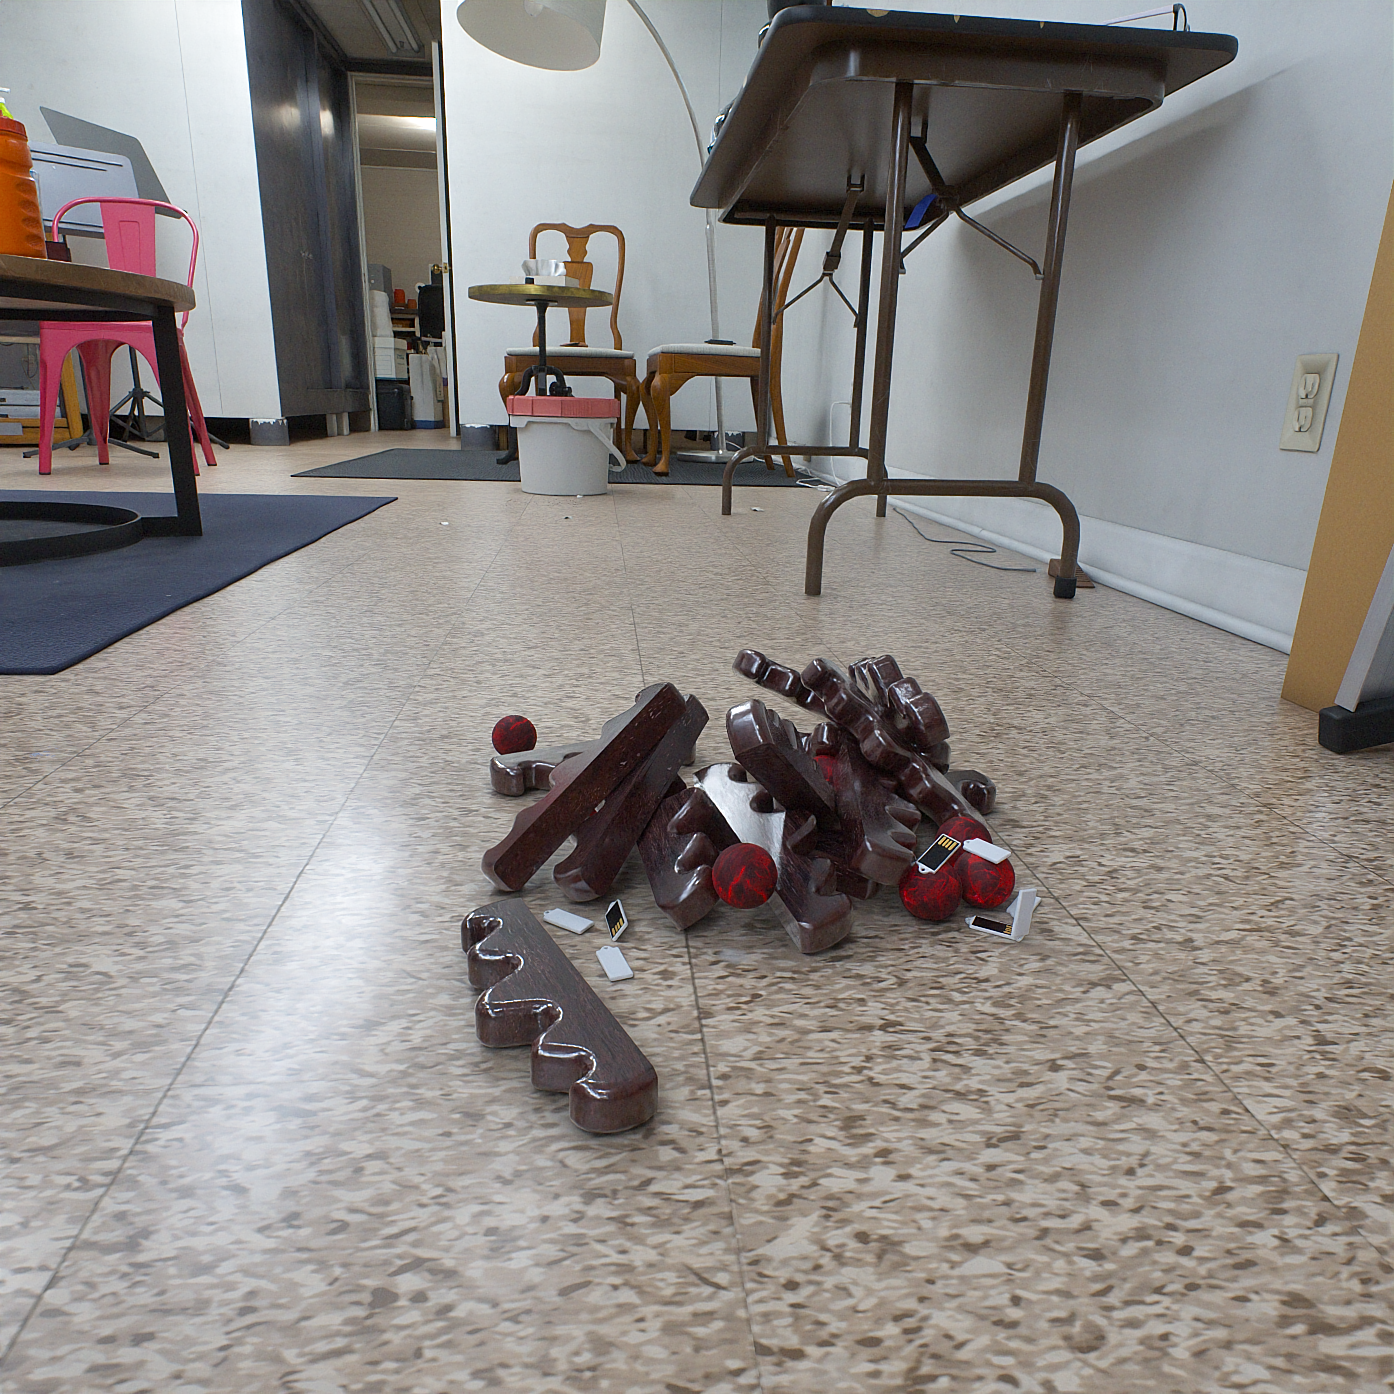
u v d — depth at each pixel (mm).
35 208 1373
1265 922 565
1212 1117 407
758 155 1669
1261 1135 398
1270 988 500
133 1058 423
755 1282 325
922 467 2613
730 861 516
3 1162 365
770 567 1704
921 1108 407
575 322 4290
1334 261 1153
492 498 2655
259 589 1391
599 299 3444
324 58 5513
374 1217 346
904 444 2765
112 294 1491
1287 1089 426
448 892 570
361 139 7700
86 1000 461
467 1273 325
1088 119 1509
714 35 4293
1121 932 549
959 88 1397
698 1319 311
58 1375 288
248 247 4346
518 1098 406
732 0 4260
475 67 4231
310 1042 437
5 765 736
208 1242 334
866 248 2286
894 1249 339
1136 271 1575
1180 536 1459
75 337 2859
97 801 678
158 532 1788
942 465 2462
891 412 2885
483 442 4688
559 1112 399
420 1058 428
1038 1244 343
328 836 636
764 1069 428
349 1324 306
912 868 552
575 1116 384
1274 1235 350
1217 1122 405
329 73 5614
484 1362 295
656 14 4245
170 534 1797
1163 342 1501
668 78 4324
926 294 2576
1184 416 1448
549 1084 404
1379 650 840
